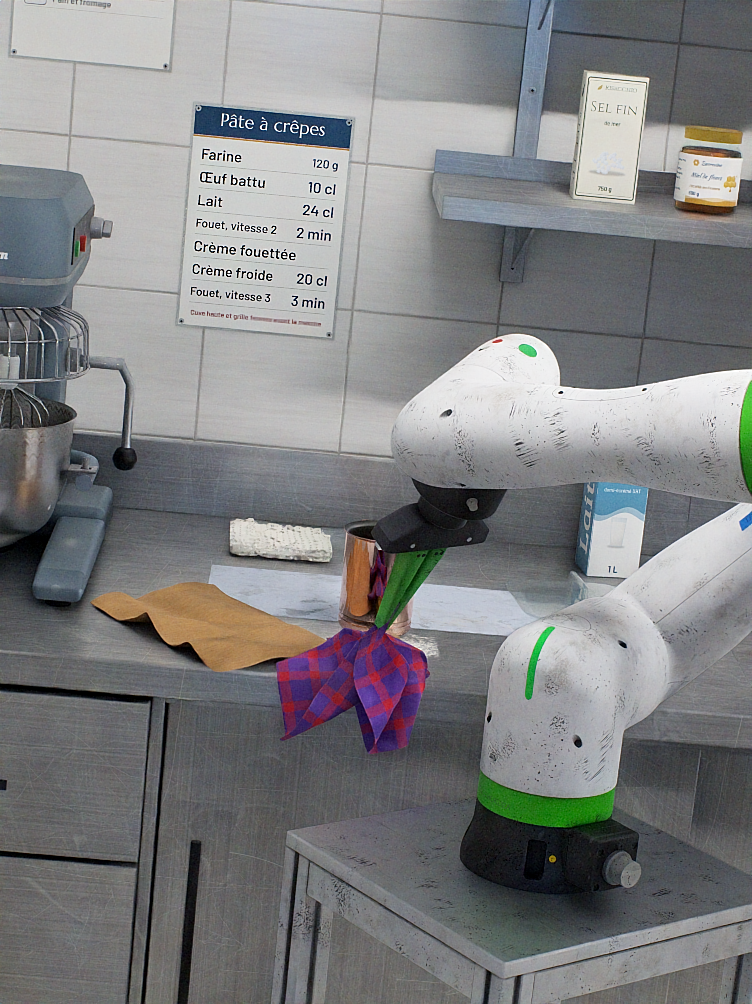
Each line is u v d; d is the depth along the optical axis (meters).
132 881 2.708
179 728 2.695
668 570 2.420
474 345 3.291
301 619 2.871
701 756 2.735
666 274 3.272
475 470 2.310
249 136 3.216
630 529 3.189
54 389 3.034
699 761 2.717
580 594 3.106
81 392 3.296
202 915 2.748
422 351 3.291
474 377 2.367
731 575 2.381
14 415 2.985
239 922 2.751
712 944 2.322
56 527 3.000
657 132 3.227
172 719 2.692
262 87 3.203
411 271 3.265
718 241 2.961
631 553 3.198
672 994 2.804
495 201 2.945
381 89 3.206
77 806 2.686
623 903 2.313
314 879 2.382
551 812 2.309
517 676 2.295
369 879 2.309
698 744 2.684
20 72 3.192
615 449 2.229
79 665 2.647
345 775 2.711
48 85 3.197
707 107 3.220
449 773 2.713
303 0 3.177
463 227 3.252
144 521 3.251
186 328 3.278
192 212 3.239
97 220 2.997
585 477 2.273
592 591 3.126
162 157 3.222
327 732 2.699
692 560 2.404
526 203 2.948
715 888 2.373
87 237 2.982
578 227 2.954
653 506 3.323
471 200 2.944
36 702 2.656
